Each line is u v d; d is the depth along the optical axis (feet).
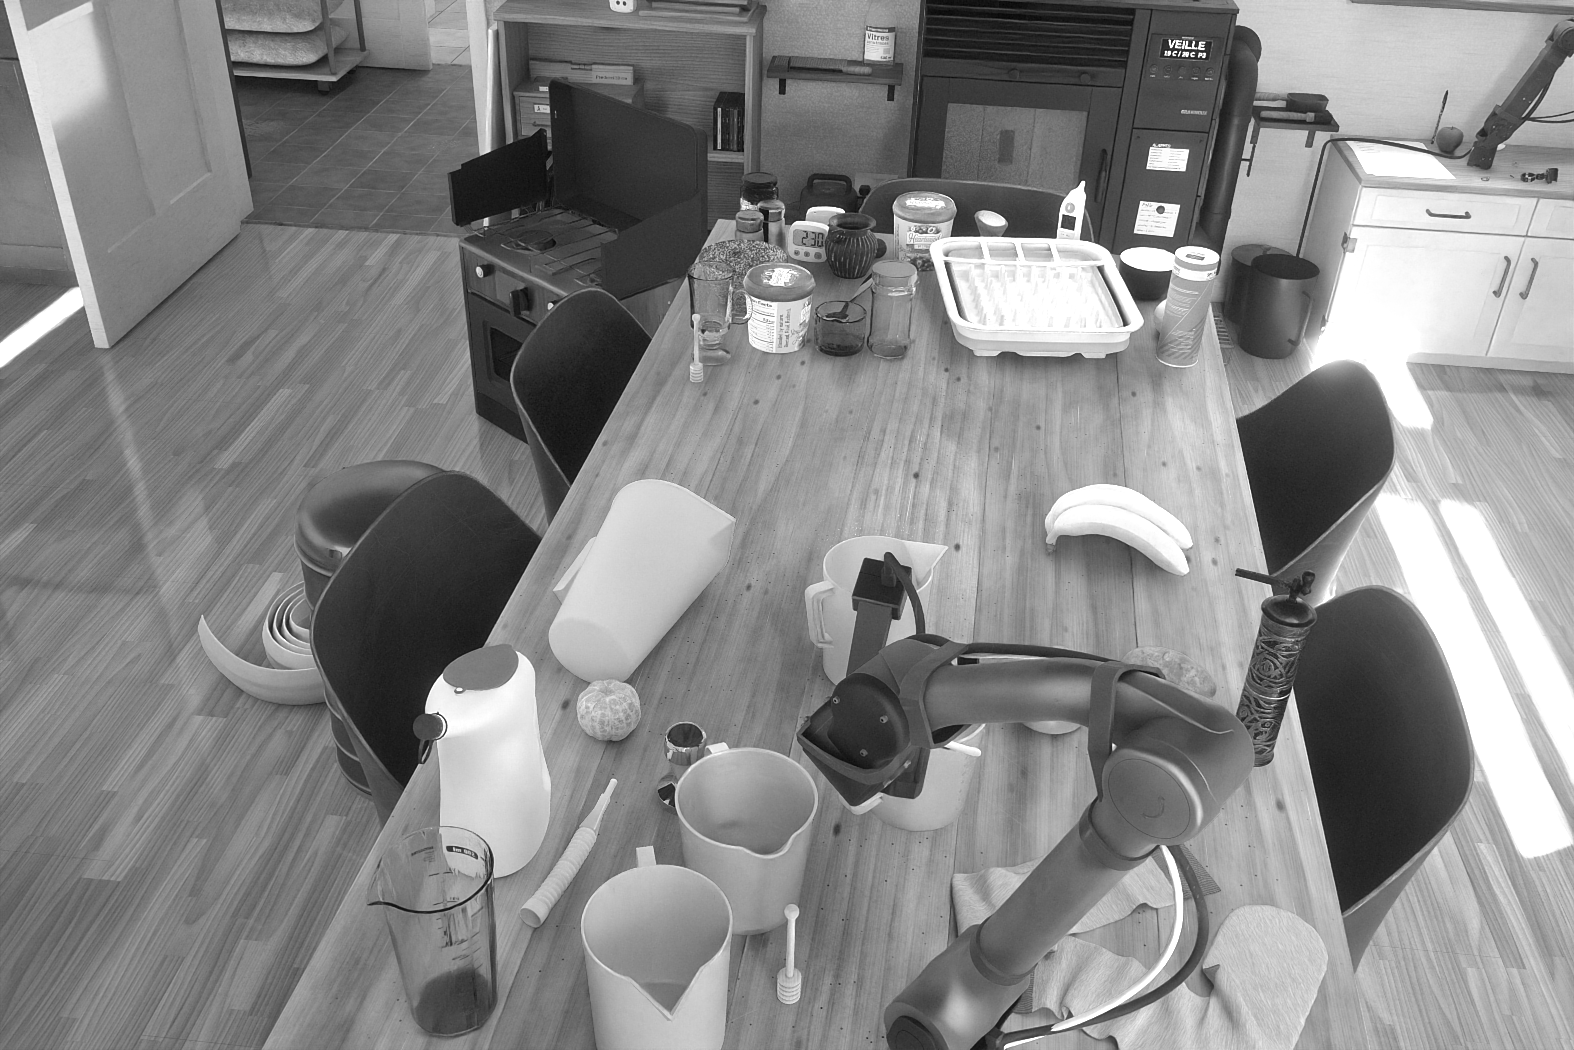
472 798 4.241
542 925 4.215
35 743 8.377
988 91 11.987
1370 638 5.692
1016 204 9.303
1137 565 5.885
